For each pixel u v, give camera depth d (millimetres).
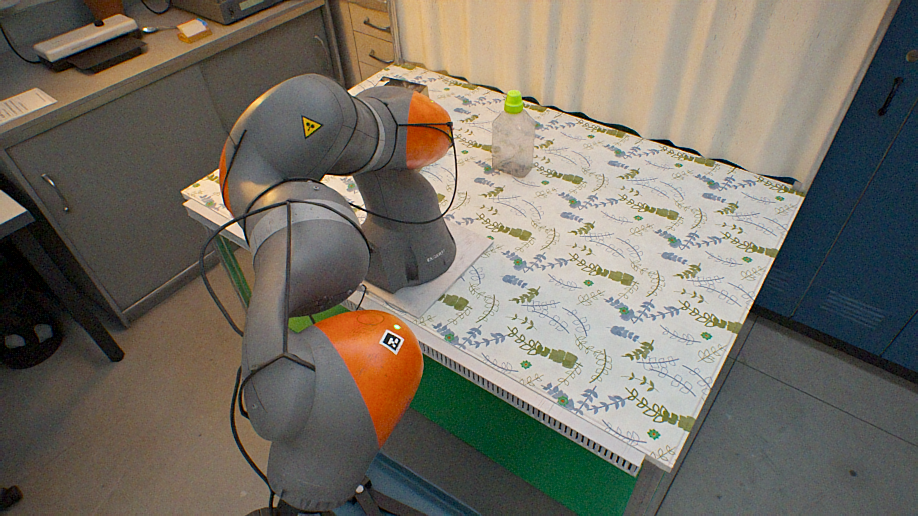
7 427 2044
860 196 1747
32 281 2300
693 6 1511
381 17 2420
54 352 2269
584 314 1317
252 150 758
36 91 1888
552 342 1264
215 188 1699
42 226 2082
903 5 1398
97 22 2056
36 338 2178
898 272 1792
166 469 1913
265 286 591
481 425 1731
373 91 1152
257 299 584
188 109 2172
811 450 1884
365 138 895
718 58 1549
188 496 1846
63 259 2269
